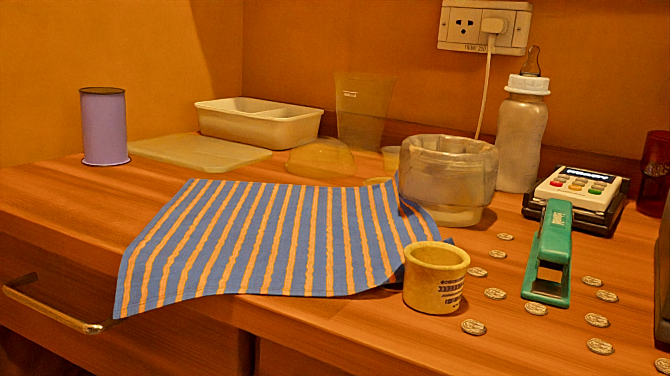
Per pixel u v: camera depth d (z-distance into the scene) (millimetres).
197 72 924
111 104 662
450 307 383
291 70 971
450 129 818
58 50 699
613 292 438
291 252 465
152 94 849
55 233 487
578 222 565
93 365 533
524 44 753
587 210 574
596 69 733
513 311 397
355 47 900
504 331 369
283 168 729
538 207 584
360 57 900
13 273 568
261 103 953
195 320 443
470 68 815
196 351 451
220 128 856
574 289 439
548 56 759
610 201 590
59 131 724
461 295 392
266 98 1012
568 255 395
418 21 838
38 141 701
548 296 409
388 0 854
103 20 747
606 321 388
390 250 484
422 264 372
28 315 572
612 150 746
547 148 754
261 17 977
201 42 918
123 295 419
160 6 827
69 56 714
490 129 822
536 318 389
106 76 769
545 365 335
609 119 739
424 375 328
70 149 743
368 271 439
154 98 854
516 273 460
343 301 394
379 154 846
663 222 480
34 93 683
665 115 706
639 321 396
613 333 377
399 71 872
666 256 398
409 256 382
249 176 682
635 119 724
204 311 413
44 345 570
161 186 619
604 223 552
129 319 487
